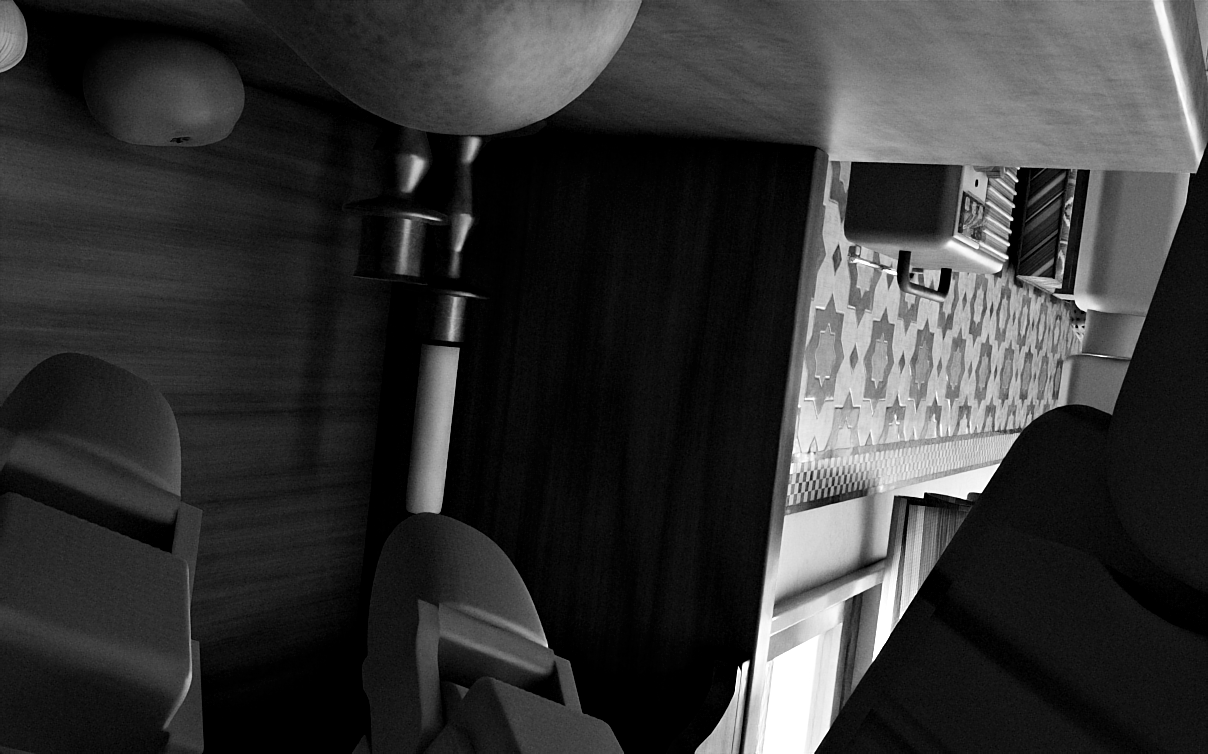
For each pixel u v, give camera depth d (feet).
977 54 1.372
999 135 1.830
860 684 0.191
